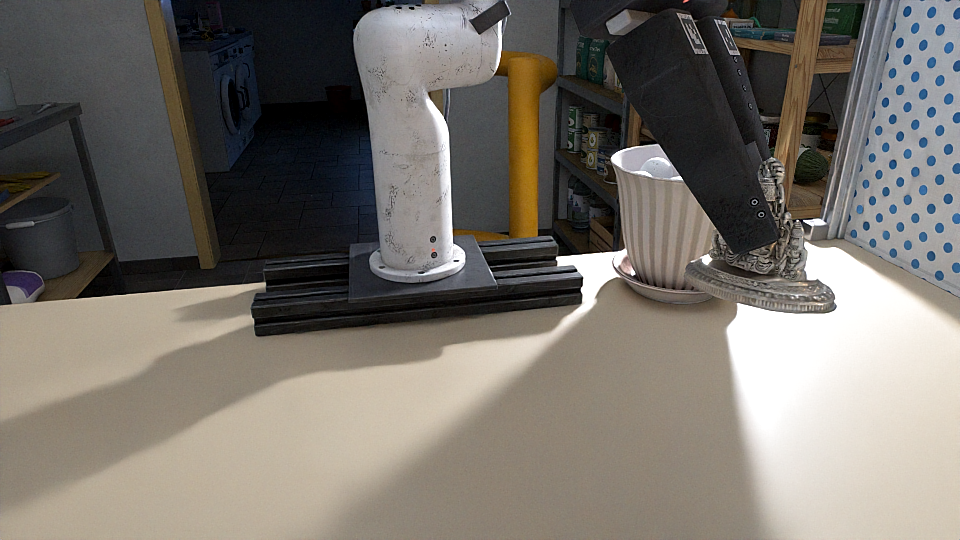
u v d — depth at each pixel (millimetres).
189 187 2947
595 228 2760
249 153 5335
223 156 4756
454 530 484
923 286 851
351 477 538
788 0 1956
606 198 2481
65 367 706
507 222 3295
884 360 688
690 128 262
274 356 719
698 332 751
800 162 1490
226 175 4706
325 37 7022
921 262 873
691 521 487
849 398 627
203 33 4725
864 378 658
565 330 761
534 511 500
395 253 788
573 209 3085
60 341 760
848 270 903
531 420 604
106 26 2643
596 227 2747
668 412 612
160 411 629
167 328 784
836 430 582
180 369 698
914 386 643
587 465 546
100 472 550
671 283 810
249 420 613
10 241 2390
